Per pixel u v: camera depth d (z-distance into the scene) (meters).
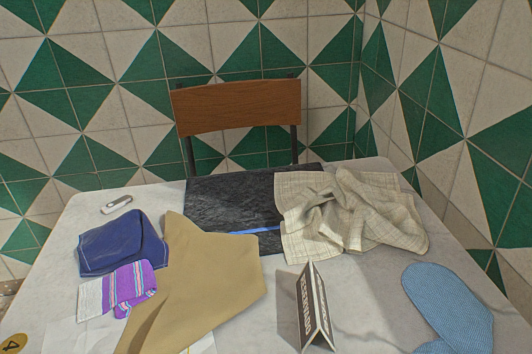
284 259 0.563
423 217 0.635
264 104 1.084
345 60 1.156
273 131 1.249
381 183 0.727
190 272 0.535
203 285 0.510
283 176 0.754
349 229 0.607
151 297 0.501
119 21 0.987
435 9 0.732
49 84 1.044
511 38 0.550
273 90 1.060
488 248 0.660
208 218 0.650
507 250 0.613
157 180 1.275
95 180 1.233
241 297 0.486
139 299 0.495
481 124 0.639
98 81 1.062
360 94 1.205
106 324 0.475
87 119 1.117
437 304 0.479
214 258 0.551
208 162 1.271
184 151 1.232
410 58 0.854
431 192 0.834
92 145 1.165
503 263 0.626
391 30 0.931
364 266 0.545
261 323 0.469
